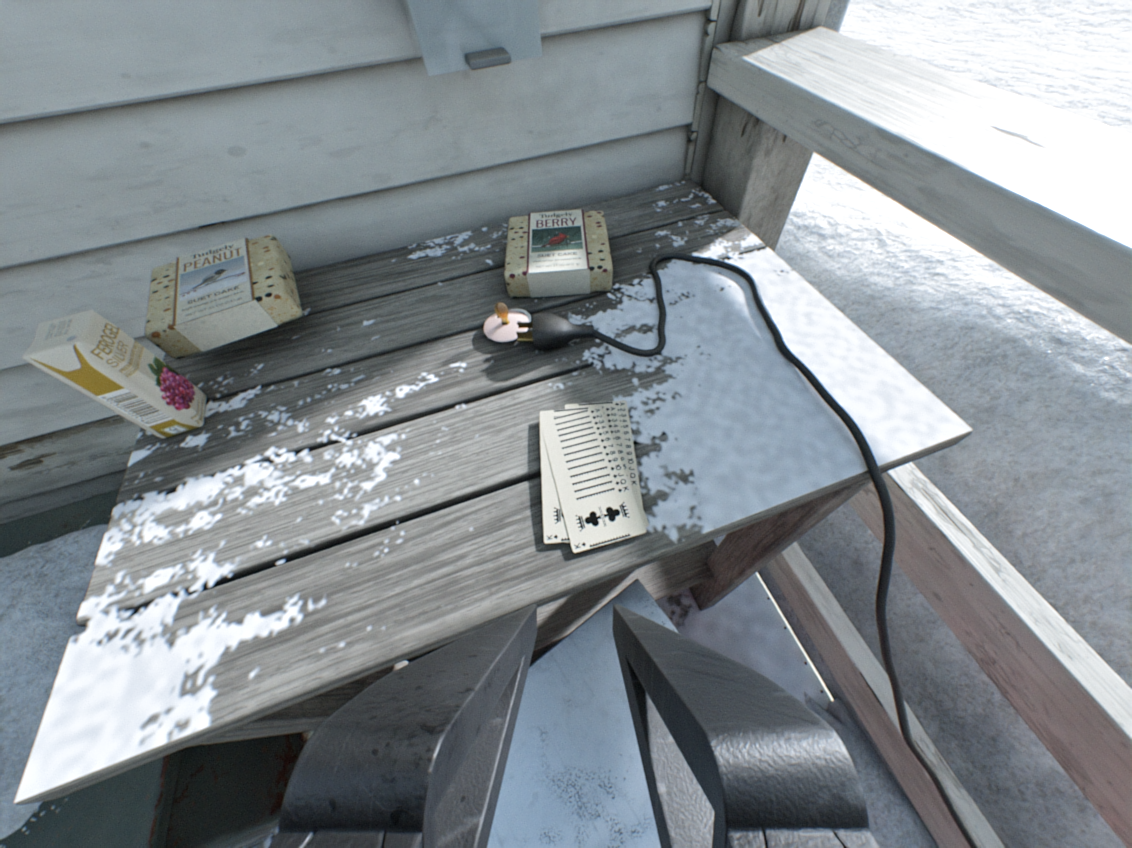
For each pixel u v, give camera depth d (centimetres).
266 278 36.7
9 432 53.3
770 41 44.2
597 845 32.5
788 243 96.8
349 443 33.7
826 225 96.1
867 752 76.8
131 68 33.4
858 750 76.9
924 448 31.0
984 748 61.5
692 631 93.1
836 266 89.9
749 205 52.1
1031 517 59.7
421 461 32.5
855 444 31.4
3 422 52.2
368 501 30.7
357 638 25.4
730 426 32.9
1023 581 39.1
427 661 8.4
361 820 5.4
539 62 42.6
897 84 35.7
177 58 33.8
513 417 34.5
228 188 41.5
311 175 43.0
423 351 39.5
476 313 42.3
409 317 42.5
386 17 36.0
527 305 42.7
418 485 31.3
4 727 38.1
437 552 28.2
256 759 48.7
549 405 35.0
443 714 6.4
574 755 35.7
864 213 101.0
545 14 39.3
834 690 83.6
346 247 49.7
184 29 32.9
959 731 64.1
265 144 40.1
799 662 88.8
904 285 80.4
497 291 44.2
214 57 34.4
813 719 6.2
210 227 44.2
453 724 6.3
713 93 49.9
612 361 37.5
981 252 27.5
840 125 33.9
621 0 40.4
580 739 36.3
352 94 39.7
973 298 73.4
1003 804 60.1
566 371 37.7
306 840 5.2
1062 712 36.4
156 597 27.5
